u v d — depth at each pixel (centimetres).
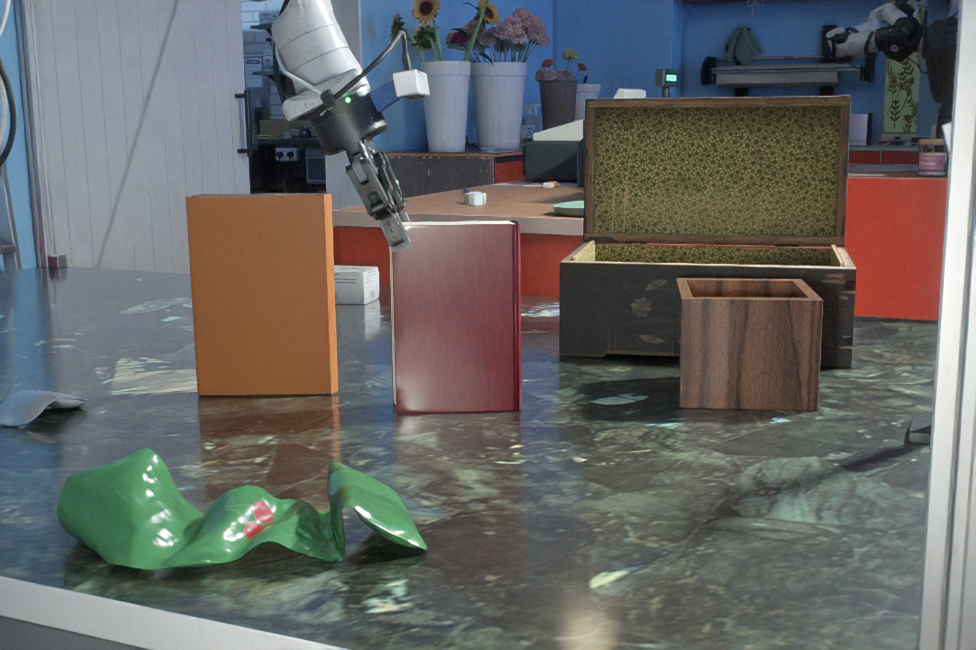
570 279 151.5
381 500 88.0
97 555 87.0
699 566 83.8
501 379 126.1
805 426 119.6
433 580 81.8
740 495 98.8
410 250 122.6
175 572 83.7
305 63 118.9
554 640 72.5
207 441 116.5
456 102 506.8
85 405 131.1
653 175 171.2
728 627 74.0
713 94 703.9
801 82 663.8
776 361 124.9
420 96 122.3
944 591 56.1
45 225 244.3
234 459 110.4
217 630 75.7
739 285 137.6
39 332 174.4
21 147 335.2
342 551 85.2
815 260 163.4
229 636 75.4
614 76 702.5
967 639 56.0
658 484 101.9
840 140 161.3
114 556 84.2
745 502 97.1
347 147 119.5
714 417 123.4
